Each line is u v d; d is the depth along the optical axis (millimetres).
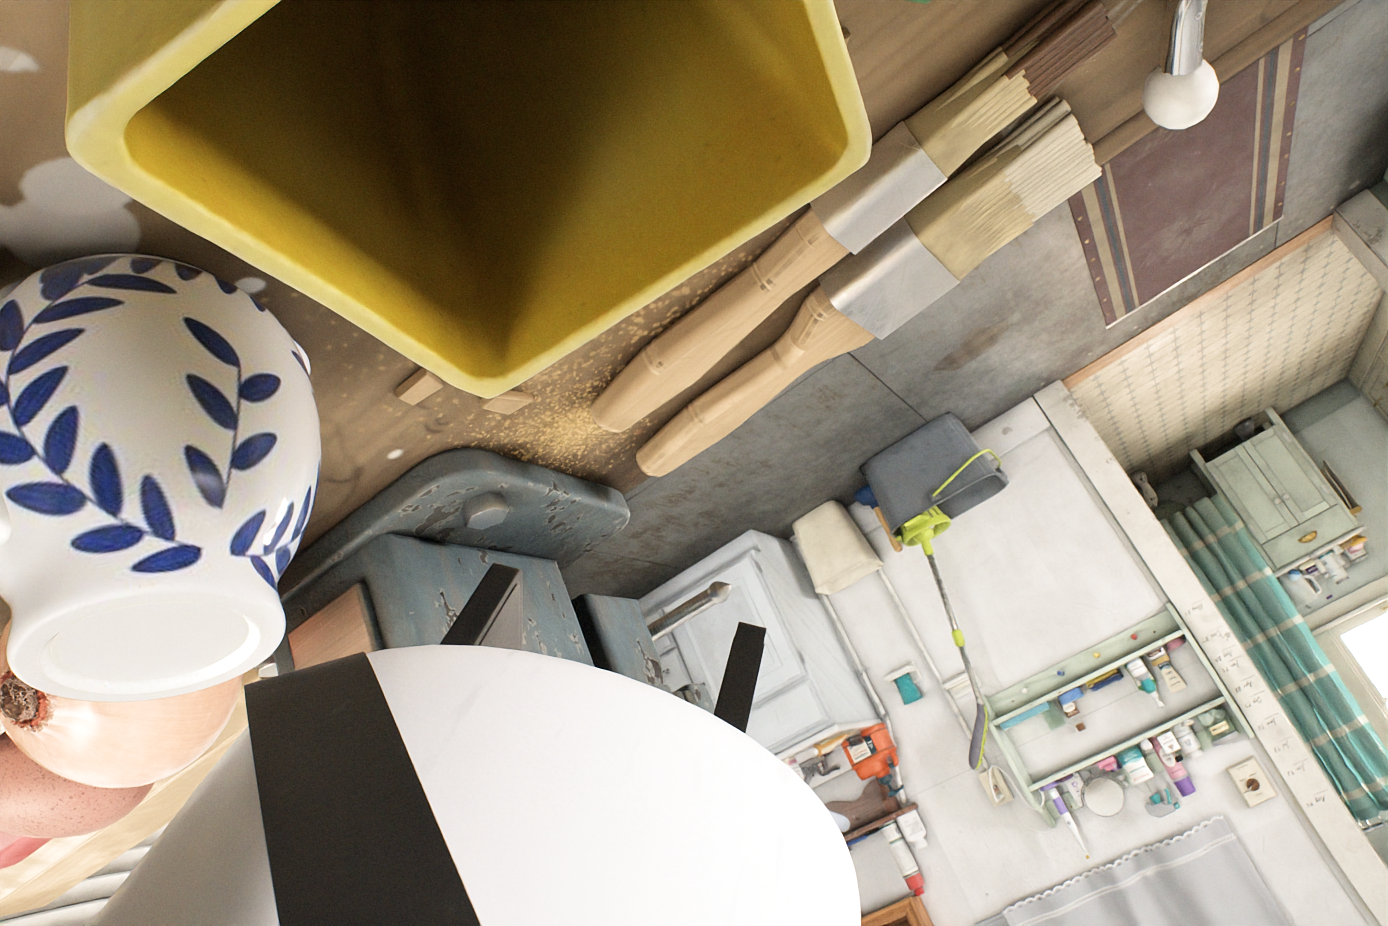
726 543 3321
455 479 345
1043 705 2944
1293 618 4312
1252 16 315
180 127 117
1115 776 2897
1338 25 1979
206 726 306
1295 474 4753
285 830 69
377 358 289
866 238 309
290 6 160
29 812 365
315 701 87
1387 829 4600
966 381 2892
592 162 175
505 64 184
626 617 473
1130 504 3019
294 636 363
